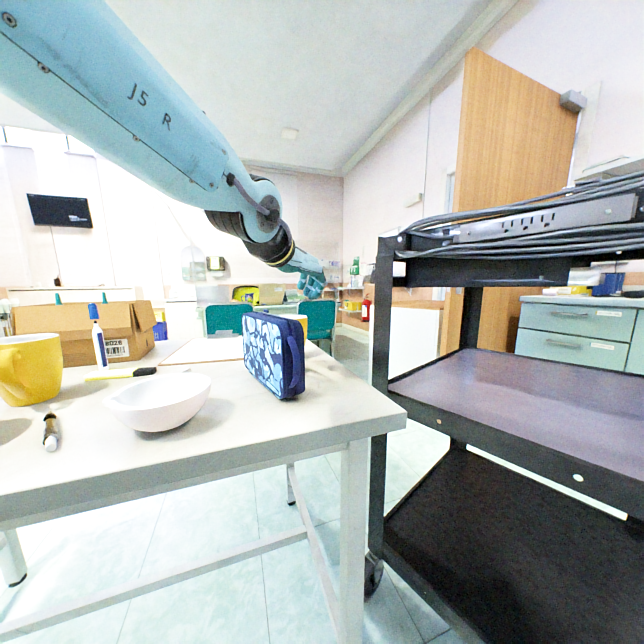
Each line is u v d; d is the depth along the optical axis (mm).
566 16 1677
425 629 677
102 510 1055
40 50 118
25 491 230
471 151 1326
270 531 954
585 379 699
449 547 704
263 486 1169
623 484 336
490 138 1364
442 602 580
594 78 1571
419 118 2989
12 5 106
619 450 402
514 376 729
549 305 1466
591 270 368
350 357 3238
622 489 338
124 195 3988
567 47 1683
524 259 423
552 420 493
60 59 123
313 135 3311
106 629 686
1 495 225
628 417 500
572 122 1629
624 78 1455
